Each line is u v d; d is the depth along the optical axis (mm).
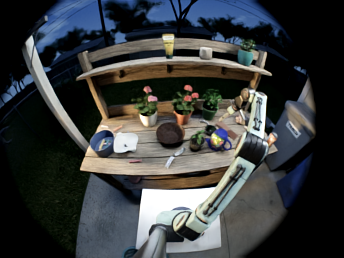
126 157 585
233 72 616
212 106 668
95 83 663
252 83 637
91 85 638
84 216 857
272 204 664
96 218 865
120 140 627
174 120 784
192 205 485
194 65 611
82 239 621
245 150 162
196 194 530
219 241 296
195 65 610
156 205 507
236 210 804
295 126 603
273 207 628
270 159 1031
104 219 869
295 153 588
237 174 168
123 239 711
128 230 796
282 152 807
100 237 692
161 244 124
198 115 807
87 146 1161
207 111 689
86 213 891
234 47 488
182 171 500
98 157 596
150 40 505
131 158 579
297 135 572
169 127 706
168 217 329
